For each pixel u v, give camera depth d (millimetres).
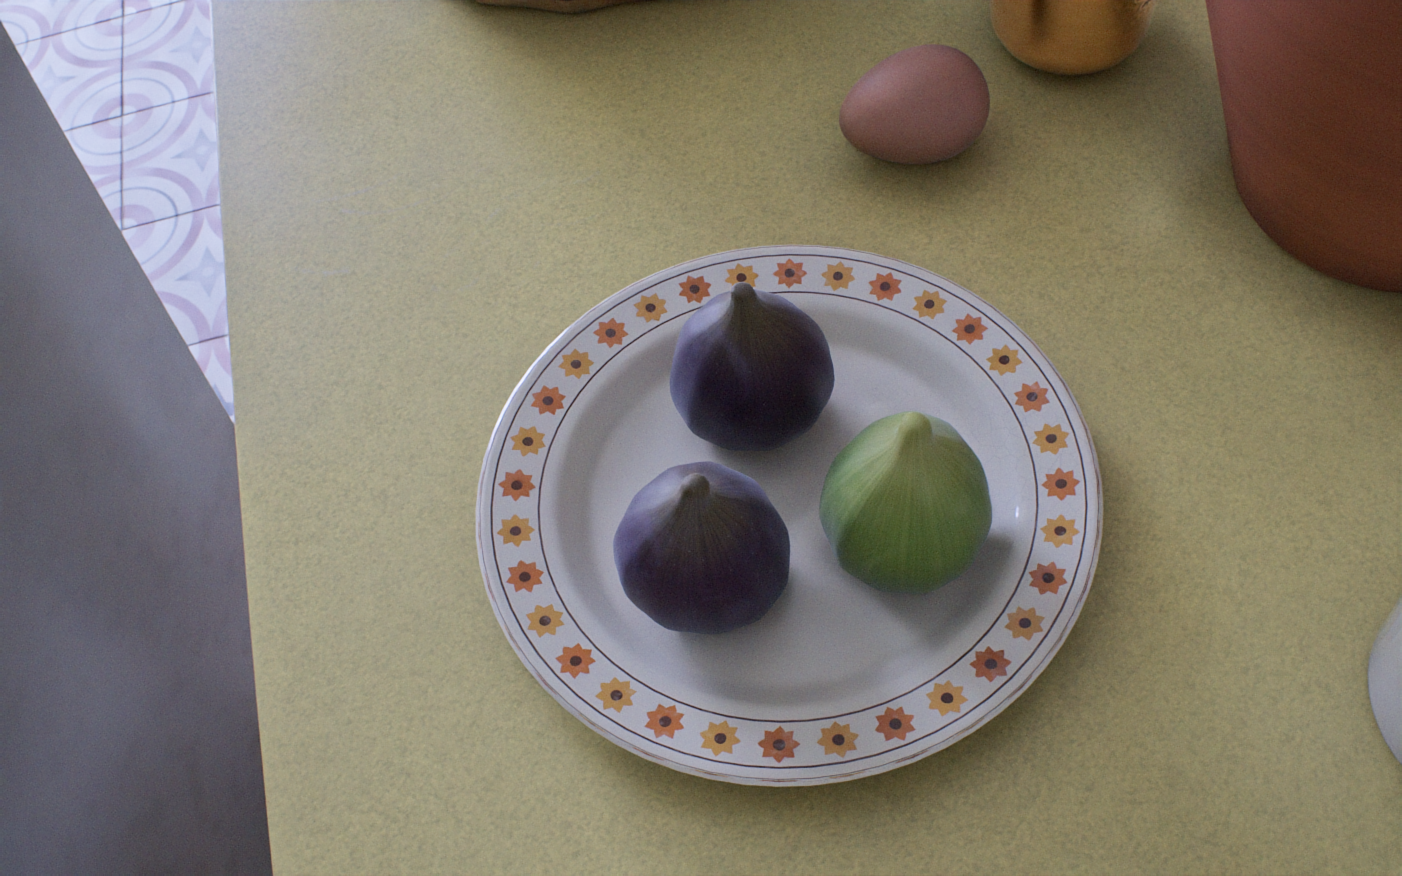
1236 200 523
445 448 491
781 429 445
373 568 467
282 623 458
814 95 571
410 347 517
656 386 488
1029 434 455
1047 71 557
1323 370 478
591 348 487
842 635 432
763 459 469
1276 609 431
